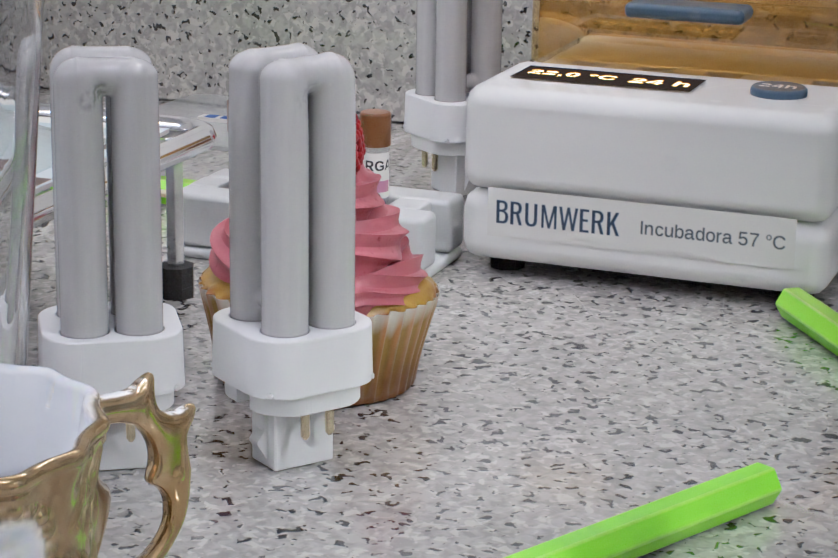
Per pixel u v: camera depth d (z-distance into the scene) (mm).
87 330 516
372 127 701
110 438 532
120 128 506
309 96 514
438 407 582
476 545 493
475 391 595
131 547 490
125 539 494
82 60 502
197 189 721
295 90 504
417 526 503
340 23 926
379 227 581
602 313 667
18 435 372
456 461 544
